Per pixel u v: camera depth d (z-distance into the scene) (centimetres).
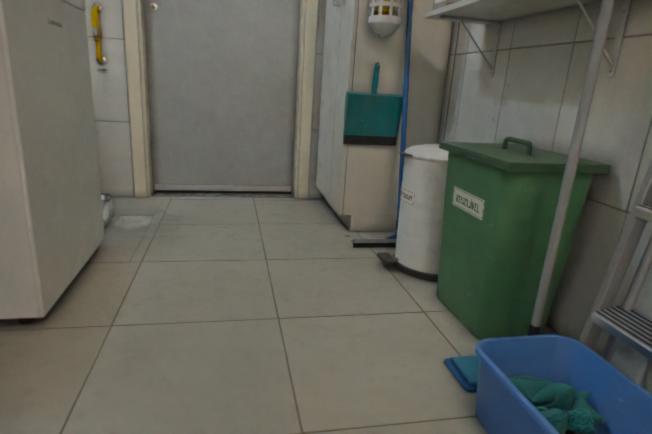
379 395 100.0
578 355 95.4
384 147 202.2
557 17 131.0
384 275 164.1
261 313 132.0
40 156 114.3
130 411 90.6
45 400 92.2
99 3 215.8
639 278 91.5
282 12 242.5
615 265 92.5
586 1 117.7
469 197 125.2
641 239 104.4
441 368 111.2
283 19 243.6
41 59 114.9
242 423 89.4
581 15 122.0
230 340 117.5
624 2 108.3
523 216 111.8
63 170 130.3
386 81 193.4
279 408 94.2
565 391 85.0
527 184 108.9
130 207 227.2
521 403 76.8
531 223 113.0
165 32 234.5
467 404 98.9
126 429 86.0
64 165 131.1
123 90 229.6
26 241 110.0
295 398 97.7
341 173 202.3
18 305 114.3
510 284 118.4
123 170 241.3
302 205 250.9
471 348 120.7
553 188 110.7
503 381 81.9
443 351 118.6
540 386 90.0
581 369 94.4
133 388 97.3
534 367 98.4
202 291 143.3
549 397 85.6
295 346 116.6
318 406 95.4
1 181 104.9
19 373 99.7
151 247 176.8
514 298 120.2
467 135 180.7
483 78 169.3
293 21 244.9
